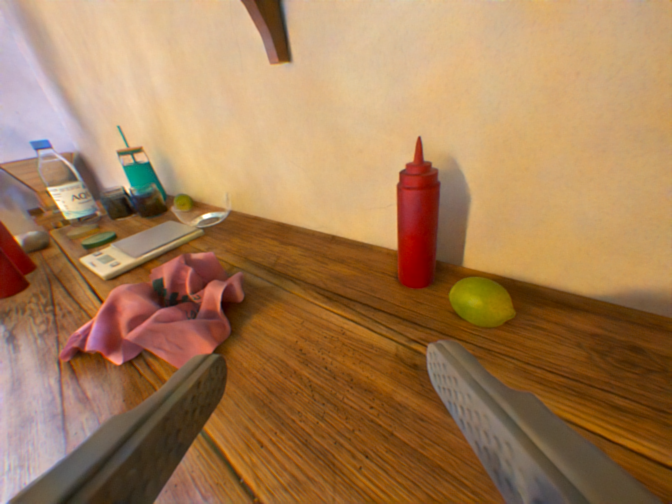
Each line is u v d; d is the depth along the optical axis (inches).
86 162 73.65
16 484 9.20
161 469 2.55
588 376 10.07
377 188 18.81
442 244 17.65
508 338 11.98
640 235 11.54
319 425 9.73
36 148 30.18
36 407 11.80
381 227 20.16
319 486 8.18
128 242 25.11
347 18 14.93
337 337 13.24
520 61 11.41
